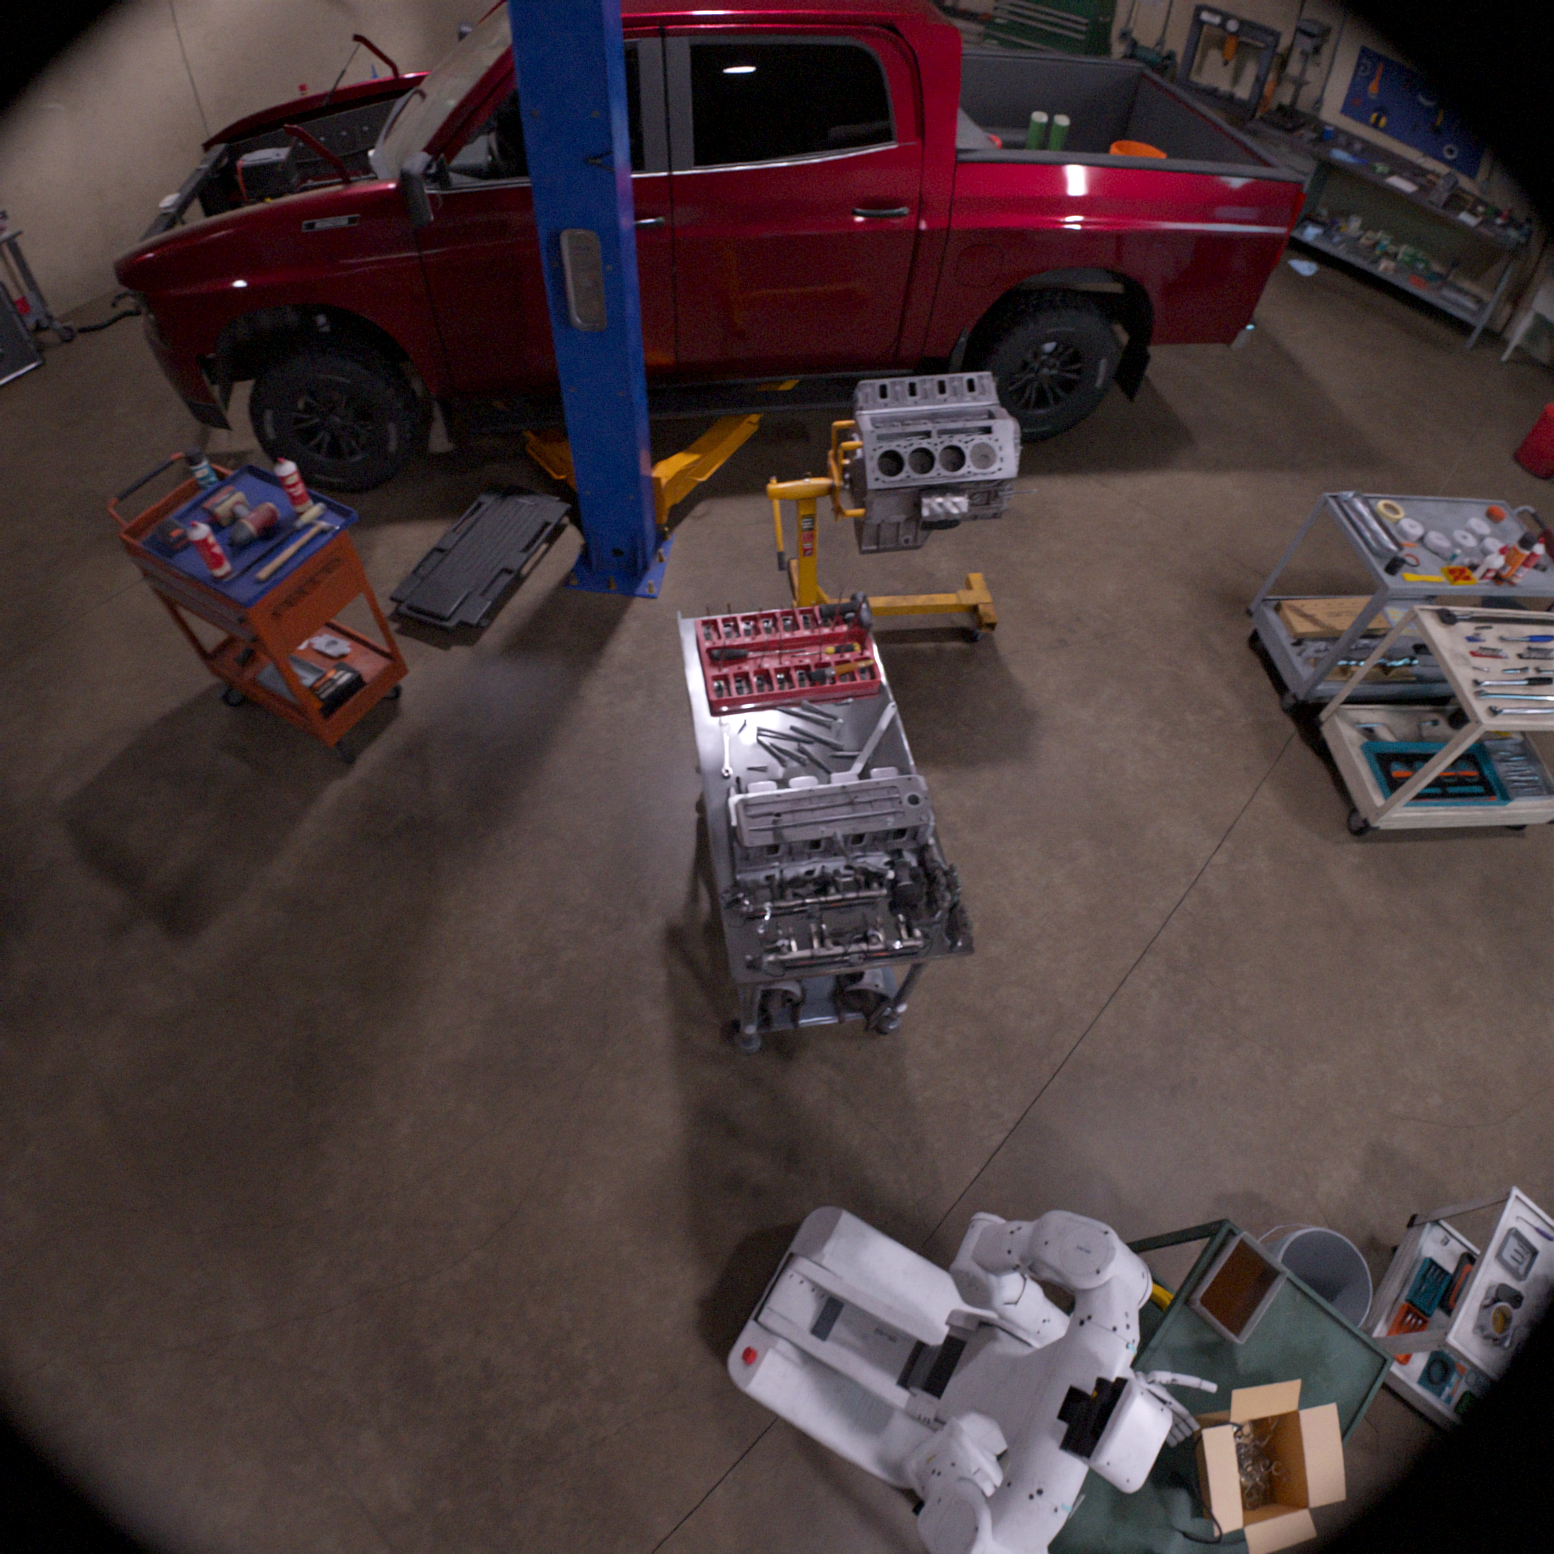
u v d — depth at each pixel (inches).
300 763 136.77
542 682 146.84
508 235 136.67
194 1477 81.47
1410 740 129.77
